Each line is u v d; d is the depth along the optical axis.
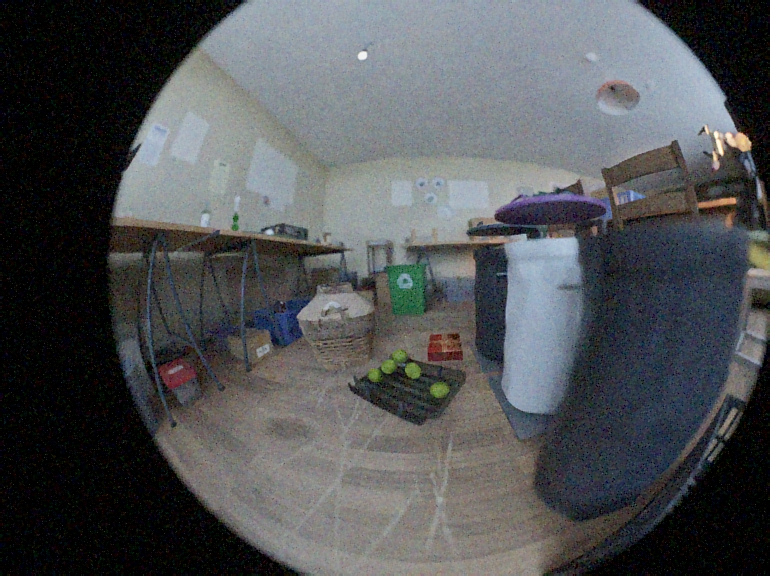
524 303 0.487
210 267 0.774
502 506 0.181
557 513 0.105
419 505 0.202
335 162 2.736
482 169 3.118
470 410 0.562
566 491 0.120
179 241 0.293
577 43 0.484
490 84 1.333
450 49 0.888
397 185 3.019
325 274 2.506
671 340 0.081
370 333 0.942
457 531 0.126
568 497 0.109
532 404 0.454
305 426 0.399
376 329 1.456
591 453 0.123
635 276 0.124
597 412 0.142
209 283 0.758
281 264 1.832
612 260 0.148
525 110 1.690
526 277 0.484
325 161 2.613
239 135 0.795
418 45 0.827
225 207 0.892
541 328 0.444
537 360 0.454
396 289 1.849
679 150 0.168
